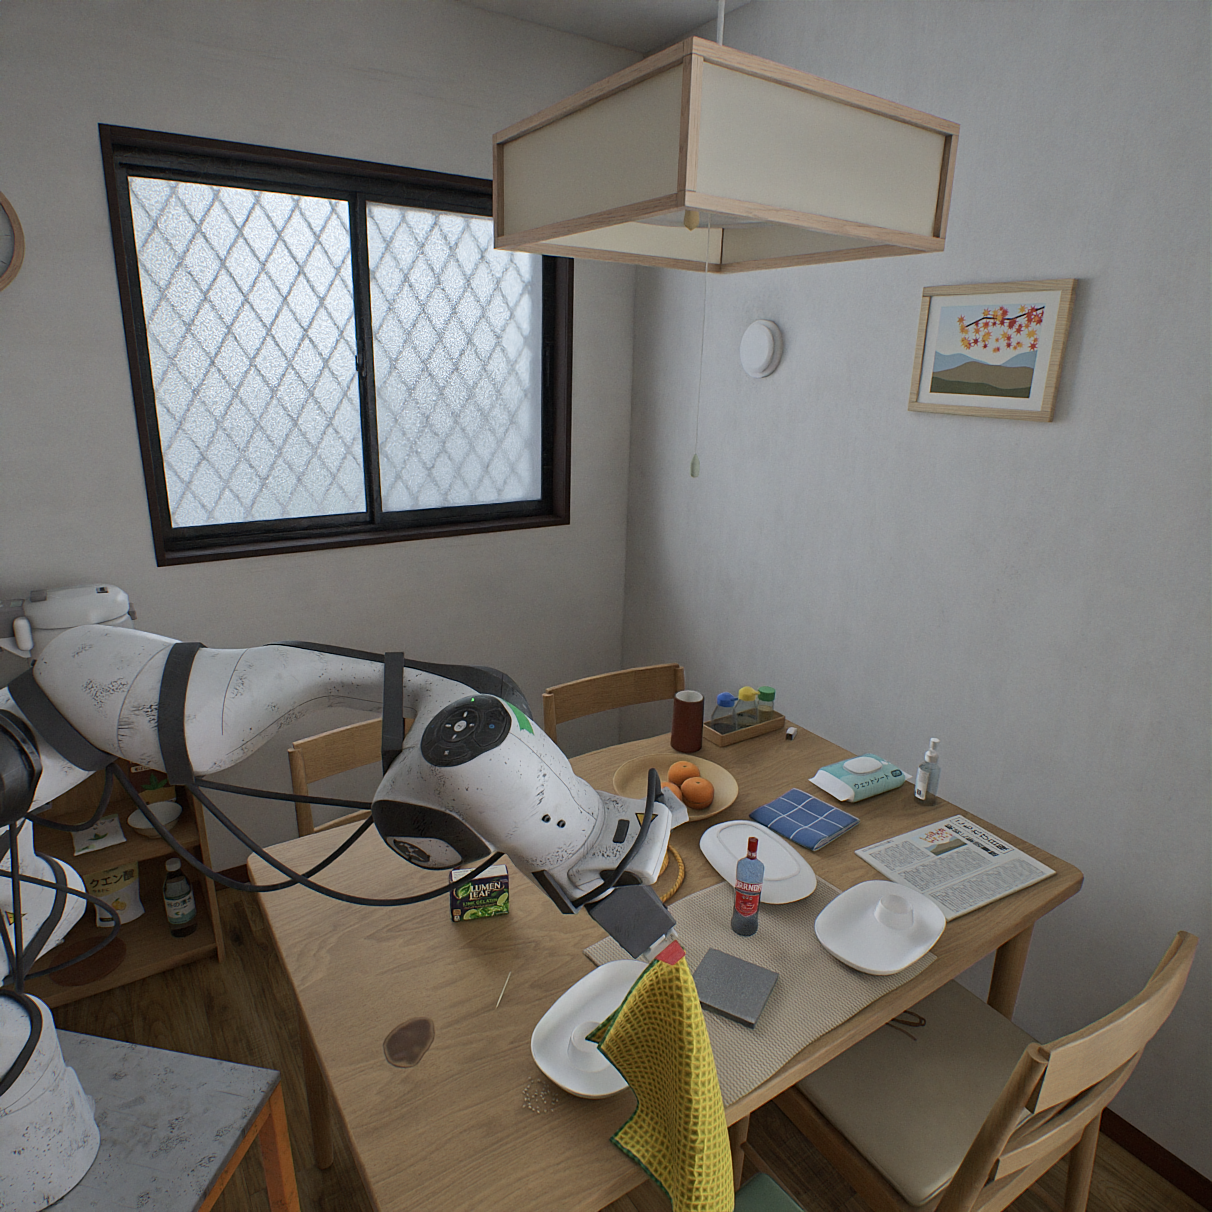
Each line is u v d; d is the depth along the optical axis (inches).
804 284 76.81
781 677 87.52
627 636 112.24
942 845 54.27
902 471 70.74
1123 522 55.93
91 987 72.50
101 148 66.14
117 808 79.24
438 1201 30.38
